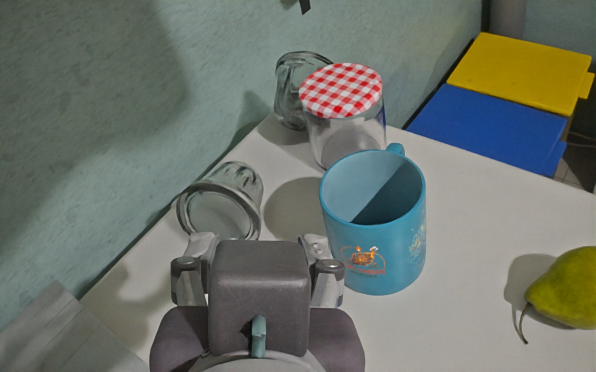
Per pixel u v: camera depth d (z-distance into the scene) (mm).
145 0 570
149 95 625
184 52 646
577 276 358
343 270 193
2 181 500
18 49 467
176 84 655
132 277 513
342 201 458
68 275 611
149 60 606
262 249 123
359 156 434
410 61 1210
